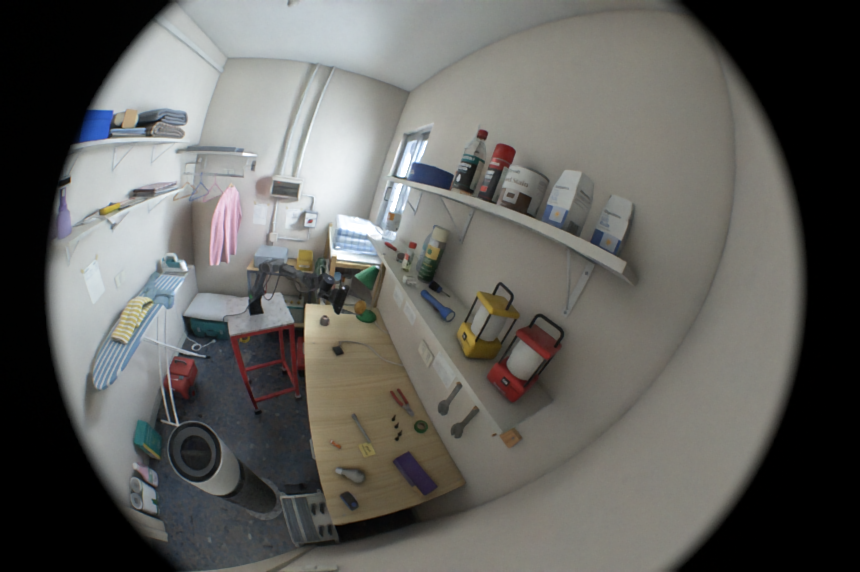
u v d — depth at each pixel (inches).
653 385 9.12
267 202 65.08
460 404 29.88
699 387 2.88
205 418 33.88
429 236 35.47
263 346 70.08
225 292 71.02
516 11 14.14
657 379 9.11
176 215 39.07
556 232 11.75
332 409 31.25
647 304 11.46
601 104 12.87
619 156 12.81
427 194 44.31
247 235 66.65
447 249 36.57
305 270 73.91
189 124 27.88
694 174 6.48
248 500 15.60
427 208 43.77
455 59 36.70
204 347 53.32
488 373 18.38
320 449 23.96
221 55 20.67
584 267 16.98
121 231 13.70
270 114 48.66
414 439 31.23
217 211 43.15
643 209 11.62
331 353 42.74
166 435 19.51
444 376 34.03
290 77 43.78
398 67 46.66
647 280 11.58
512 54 22.27
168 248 37.60
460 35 26.14
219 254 49.27
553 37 14.51
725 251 4.58
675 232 9.15
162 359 32.32
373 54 39.67
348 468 22.94
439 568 4.20
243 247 67.81
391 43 33.37
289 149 59.35
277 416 49.37
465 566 3.70
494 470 21.76
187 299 53.50
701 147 4.93
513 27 18.77
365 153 72.73
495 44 25.32
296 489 32.11
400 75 52.12
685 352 6.42
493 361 21.31
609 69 10.15
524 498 11.40
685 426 2.35
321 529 22.71
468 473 25.54
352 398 34.90
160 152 20.38
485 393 16.79
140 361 20.65
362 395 36.32
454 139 36.92
